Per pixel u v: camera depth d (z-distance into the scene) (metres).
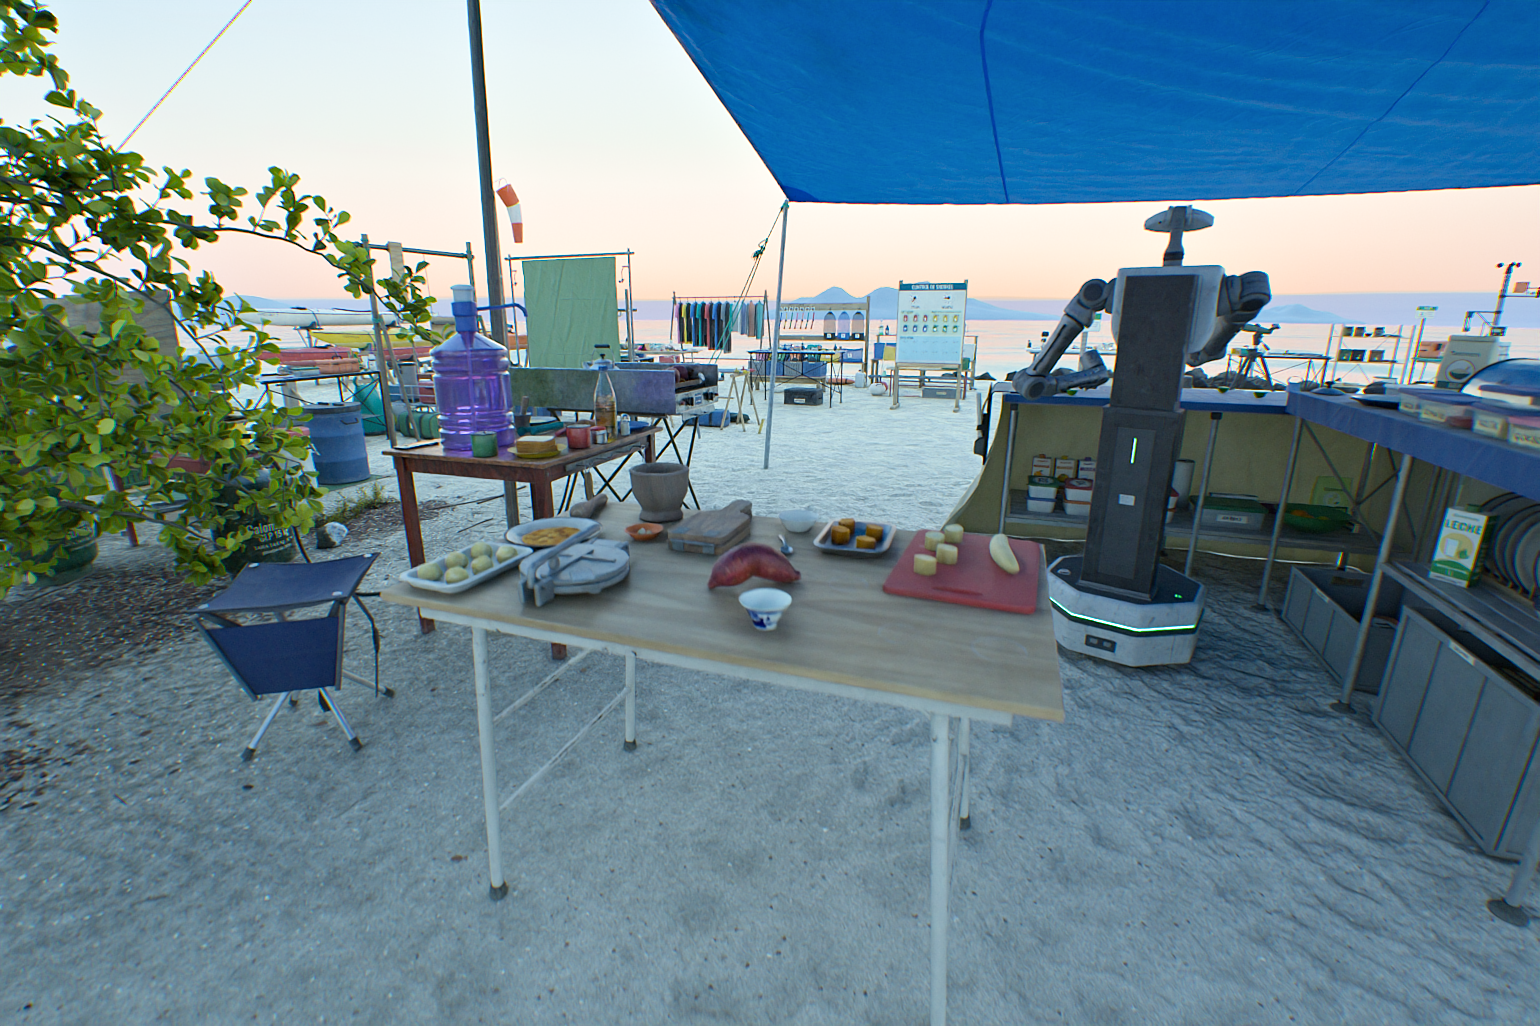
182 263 2.162
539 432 2.756
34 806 1.670
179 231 2.336
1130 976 1.248
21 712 2.084
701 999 1.215
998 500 3.805
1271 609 2.849
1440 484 2.685
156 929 1.333
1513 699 1.476
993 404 9.834
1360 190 3.754
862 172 4.484
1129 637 2.304
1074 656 2.471
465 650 2.526
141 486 4.051
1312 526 2.855
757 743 1.972
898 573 1.273
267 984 1.227
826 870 1.510
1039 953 1.300
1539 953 1.254
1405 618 1.909
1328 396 2.461
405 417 7.104
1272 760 1.867
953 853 1.286
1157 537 2.264
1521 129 2.918
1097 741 1.968
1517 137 3.017
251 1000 1.195
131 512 2.450
